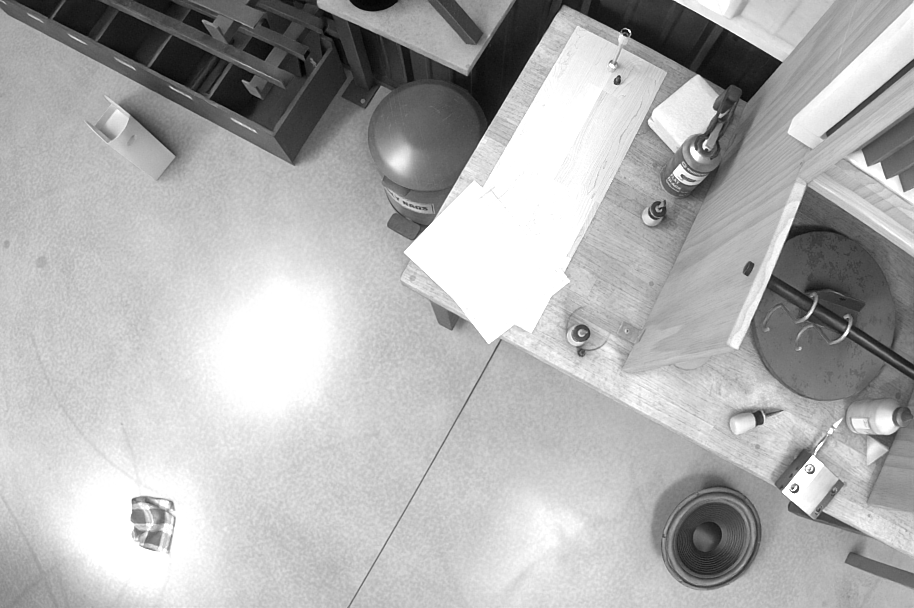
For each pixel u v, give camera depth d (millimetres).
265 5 1557
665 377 1158
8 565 1943
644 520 1979
